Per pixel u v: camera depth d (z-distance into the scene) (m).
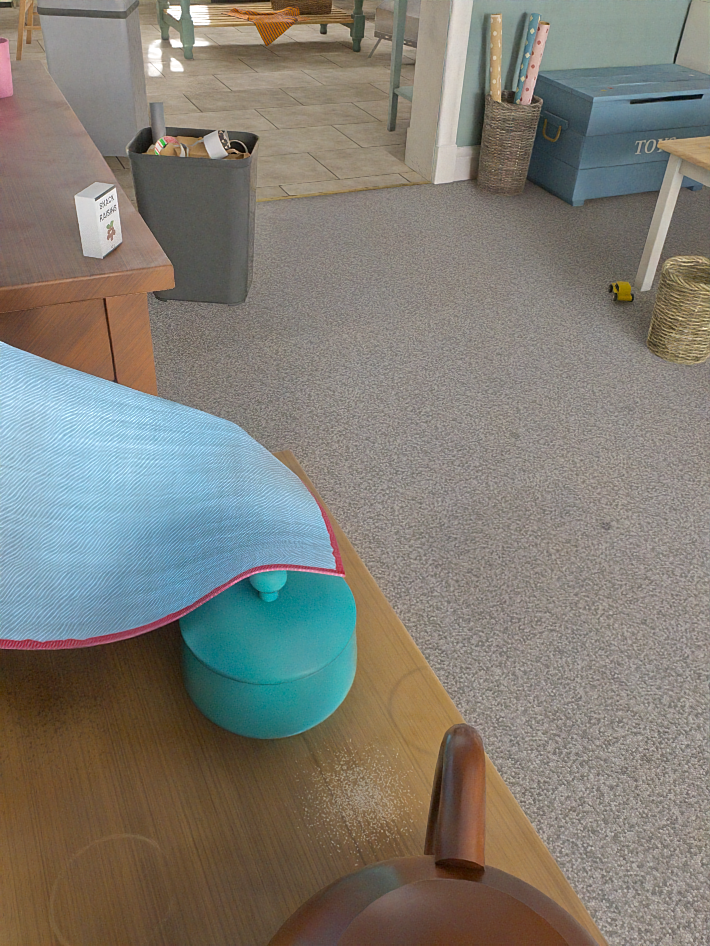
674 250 3.397
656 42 3.974
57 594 0.453
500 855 0.425
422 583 1.831
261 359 2.554
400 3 4.135
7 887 0.400
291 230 3.366
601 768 1.489
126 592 0.461
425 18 3.649
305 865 0.416
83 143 1.352
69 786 0.443
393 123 4.498
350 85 5.273
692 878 1.339
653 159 3.760
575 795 1.444
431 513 2.019
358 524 1.975
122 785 0.445
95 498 0.475
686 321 2.561
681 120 3.697
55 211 1.120
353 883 0.307
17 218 1.095
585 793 1.448
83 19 3.577
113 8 3.555
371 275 3.067
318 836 0.428
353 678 0.471
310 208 3.567
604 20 3.793
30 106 1.502
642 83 3.660
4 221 1.085
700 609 1.810
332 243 3.282
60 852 0.415
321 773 0.457
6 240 1.038
